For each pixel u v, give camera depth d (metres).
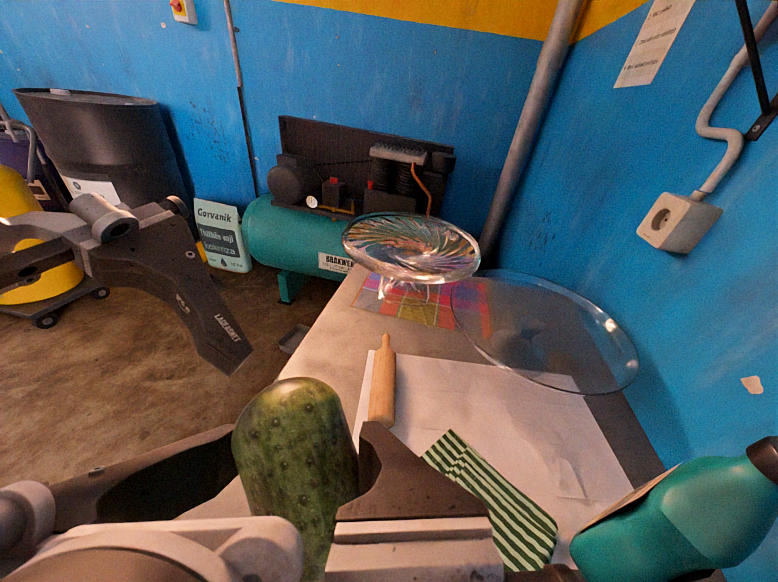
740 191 0.417
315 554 0.109
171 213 0.145
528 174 1.544
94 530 0.054
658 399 0.474
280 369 1.506
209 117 1.829
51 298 1.517
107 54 1.729
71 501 0.081
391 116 1.634
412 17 1.377
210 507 0.320
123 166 1.585
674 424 0.437
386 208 1.527
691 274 0.465
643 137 0.662
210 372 1.433
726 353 0.388
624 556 0.268
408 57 1.467
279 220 1.631
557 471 0.408
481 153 1.656
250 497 0.120
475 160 1.683
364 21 1.419
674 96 0.593
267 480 0.117
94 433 1.136
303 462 0.120
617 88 0.826
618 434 0.472
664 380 0.471
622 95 0.791
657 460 0.444
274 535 0.051
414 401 0.469
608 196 0.749
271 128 1.796
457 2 1.319
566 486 0.393
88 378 1.318
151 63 1.711
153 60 1.700
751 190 0.403
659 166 0.590
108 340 1.502
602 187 0.787
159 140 1.704
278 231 1.630
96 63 1.770
